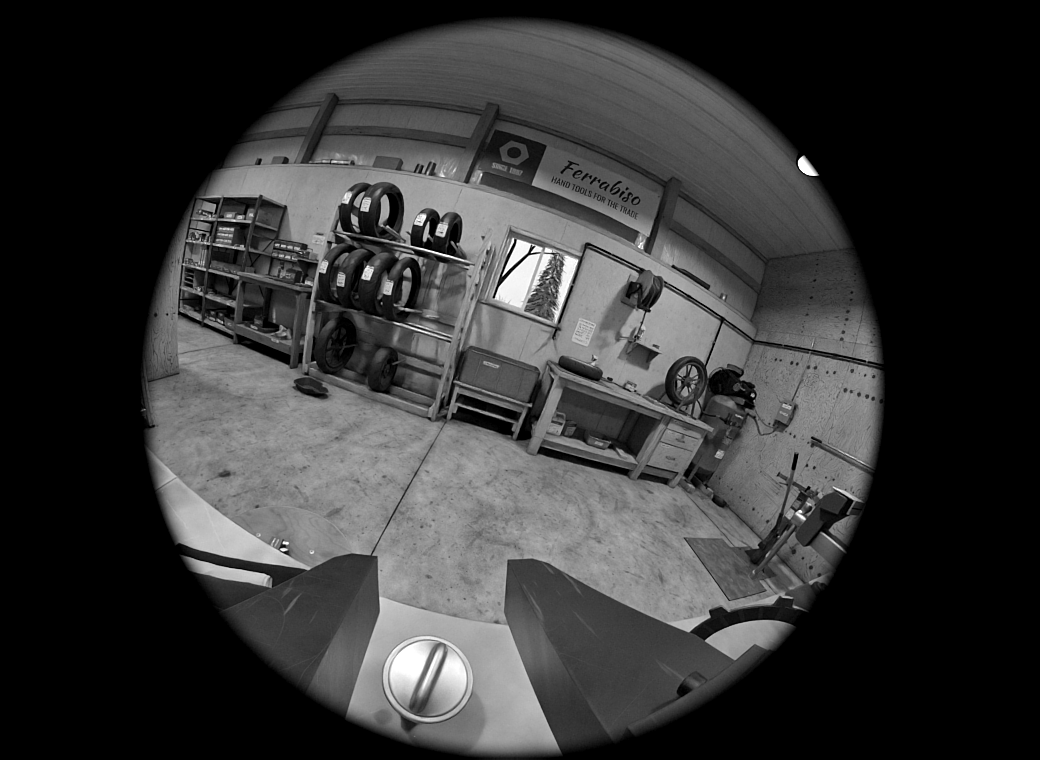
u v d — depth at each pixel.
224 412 1.133
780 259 2.258
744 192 1.713
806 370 1.820
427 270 2.412
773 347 2.330
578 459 2.566
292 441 1.274
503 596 0.912
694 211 2.378
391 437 1.800
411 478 1.466
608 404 2.872
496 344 2.651
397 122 1.993
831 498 0.229
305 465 1.162
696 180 1.978
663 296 2.525
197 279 1.879
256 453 1.032
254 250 1.895
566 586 0.064
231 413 1.166
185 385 1.076
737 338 2.665
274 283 1.839
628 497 2.085
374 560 0.067
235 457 0.919
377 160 2.010
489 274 2.445
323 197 2.081
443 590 0.854
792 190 1.239
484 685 0.104
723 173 1.654
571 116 1.816
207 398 1.130
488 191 2.188
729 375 2.474
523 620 0.057
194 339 1.643
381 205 2.177
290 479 1.021
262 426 1.239
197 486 0.640
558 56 1.099
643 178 2.273
